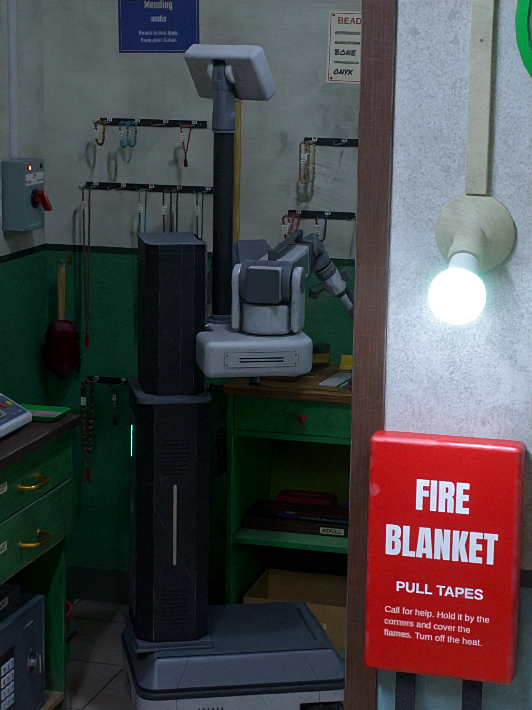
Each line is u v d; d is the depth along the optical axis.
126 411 5.361
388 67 1.921
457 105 1.914
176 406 4.244
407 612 1.995
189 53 4.259
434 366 1.975
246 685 4.317
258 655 4.345
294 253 4.330
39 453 4.174
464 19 1.895
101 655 5.028
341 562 5.244
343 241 5.070
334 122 5.013
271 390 4.748
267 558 5.284
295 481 5.238
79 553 5.495
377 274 1.968
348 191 5.039
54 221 5.312
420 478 1.961
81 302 5.336
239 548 4.964
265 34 5.023
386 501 1.977
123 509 5.424
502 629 1.967
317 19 4.973
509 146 1.906
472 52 1.888
